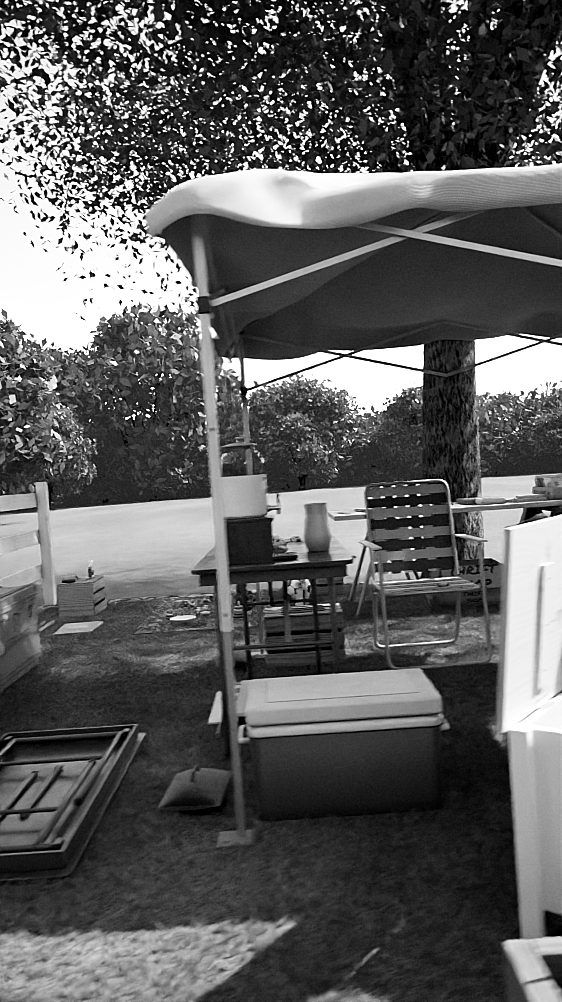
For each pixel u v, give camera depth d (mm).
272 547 3074
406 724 2465
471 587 4226
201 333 2351
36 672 4703
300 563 2979
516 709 1783
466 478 10125
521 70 9476
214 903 2028
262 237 2897
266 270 3256
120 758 3012
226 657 2381
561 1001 966
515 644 1752
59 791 2814
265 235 2895
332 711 2466
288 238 3017
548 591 1860
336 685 2652
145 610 6720
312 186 2400
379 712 2465
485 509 5742
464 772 2733
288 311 4540
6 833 2498
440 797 2489
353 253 2358
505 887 1993
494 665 4129
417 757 2473
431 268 4069
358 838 2307
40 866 2237
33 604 4933
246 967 1744
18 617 4641
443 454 10123
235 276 3292
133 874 2207
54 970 1785
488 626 4234
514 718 1778
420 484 4762
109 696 4057
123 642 5410
